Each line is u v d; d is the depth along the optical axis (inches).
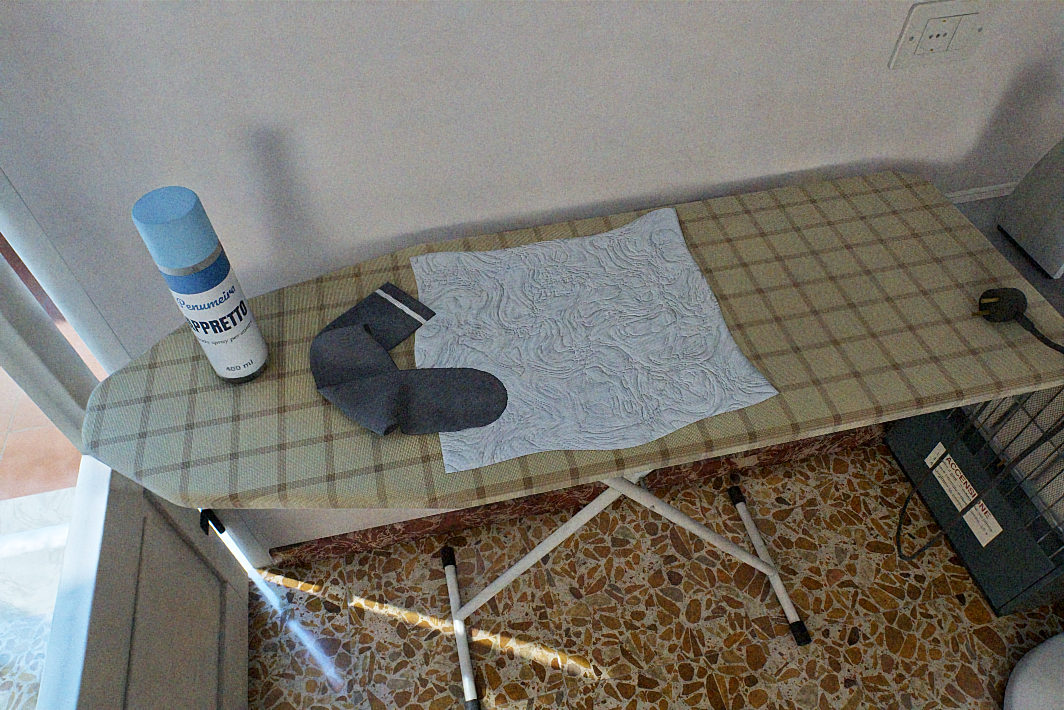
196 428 27.74
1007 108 39.01
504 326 30.88
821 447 65.08
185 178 31.47
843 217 35.20
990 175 42.84
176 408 28.37
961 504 56.02
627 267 33.12
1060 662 51.49
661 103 33.91
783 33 32.49
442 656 55.34
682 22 31.01
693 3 30.46
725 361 29.44
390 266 33.45
